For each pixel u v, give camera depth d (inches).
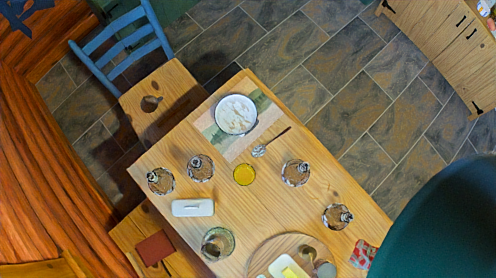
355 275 48.24
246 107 53.11
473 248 8.83
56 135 77.76
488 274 7.63
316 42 88.70
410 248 10.40
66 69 87.53
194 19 90.28
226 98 52.12
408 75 86.85
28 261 32.24
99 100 85.40
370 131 83.44
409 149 82.39
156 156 52.36
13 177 43.05
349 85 86.07
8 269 24.89
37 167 55.06
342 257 48.92
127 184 80.73
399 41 89.13
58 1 71.46
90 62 53.44
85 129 83.73
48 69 86.96
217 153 52.45
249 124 52.41
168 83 67.45
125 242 60.74
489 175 10.60
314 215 50.38
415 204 11.30
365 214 50.31
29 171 51.85
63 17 78.44
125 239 60.87
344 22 90.17
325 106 84.84
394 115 84.35
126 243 60.70
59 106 85.17
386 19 90.68
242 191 51.21
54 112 84.81
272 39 88.84
